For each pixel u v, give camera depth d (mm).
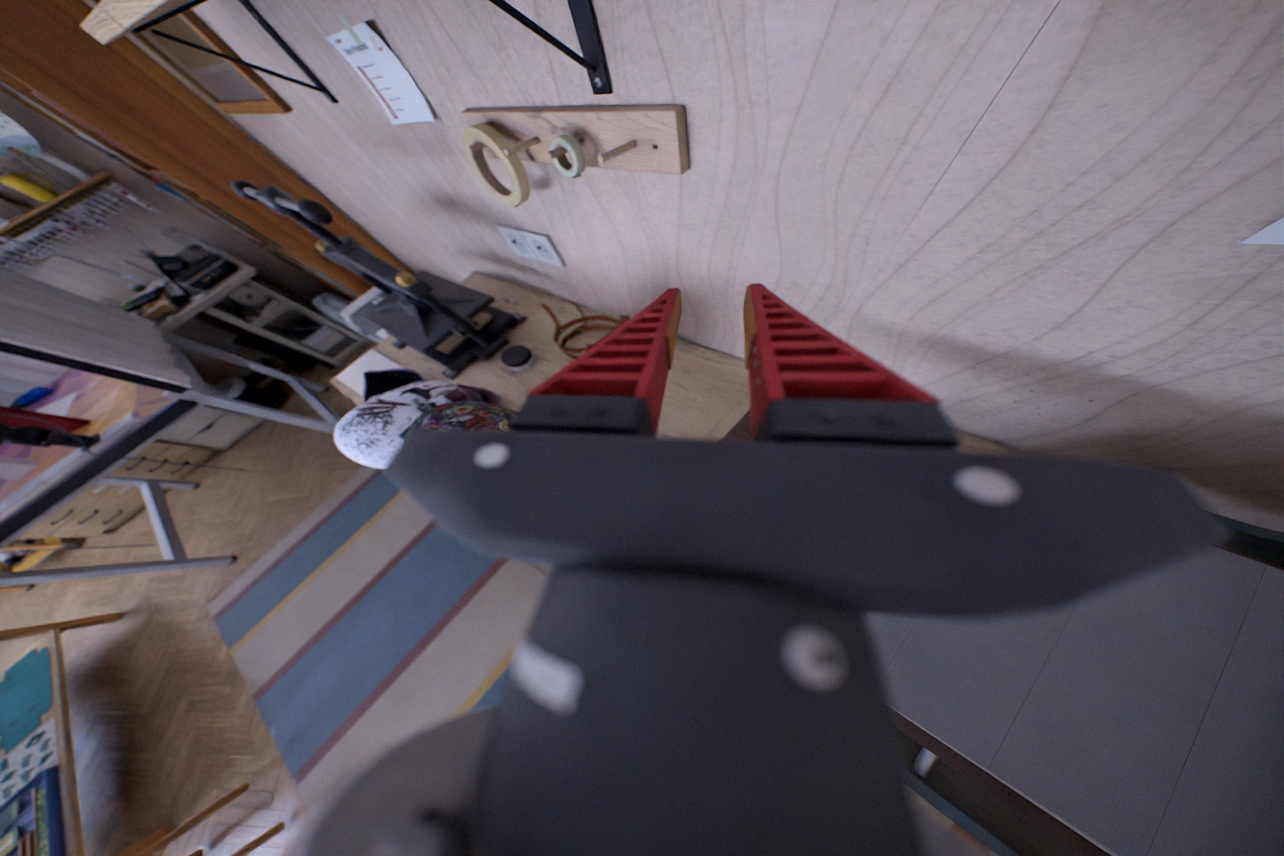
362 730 1238
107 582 1894
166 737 1399
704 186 357
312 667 1391
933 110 219
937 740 229
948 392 449
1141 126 184
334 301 2008
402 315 789
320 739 1255
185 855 1184
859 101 234
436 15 338
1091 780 201
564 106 354
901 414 59
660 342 91
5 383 1407
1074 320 290
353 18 396
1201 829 185
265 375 2342
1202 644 216
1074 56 175
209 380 2406
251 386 2153
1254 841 181
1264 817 184
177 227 1898
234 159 964
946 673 236
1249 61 154
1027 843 230
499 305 914
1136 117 182
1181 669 213
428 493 54
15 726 1365
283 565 1666
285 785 1216
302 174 1055
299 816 1162
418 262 1314
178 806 1264
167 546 1620
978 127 216
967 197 251
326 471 1912
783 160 294
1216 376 273
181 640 1604
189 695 1463
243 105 756
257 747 1299
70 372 1494
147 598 1773
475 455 58
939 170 245
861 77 223
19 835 1149
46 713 1363
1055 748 210
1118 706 212
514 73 352
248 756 1291
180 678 1511
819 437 59
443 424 406
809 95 245
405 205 845
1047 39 175
